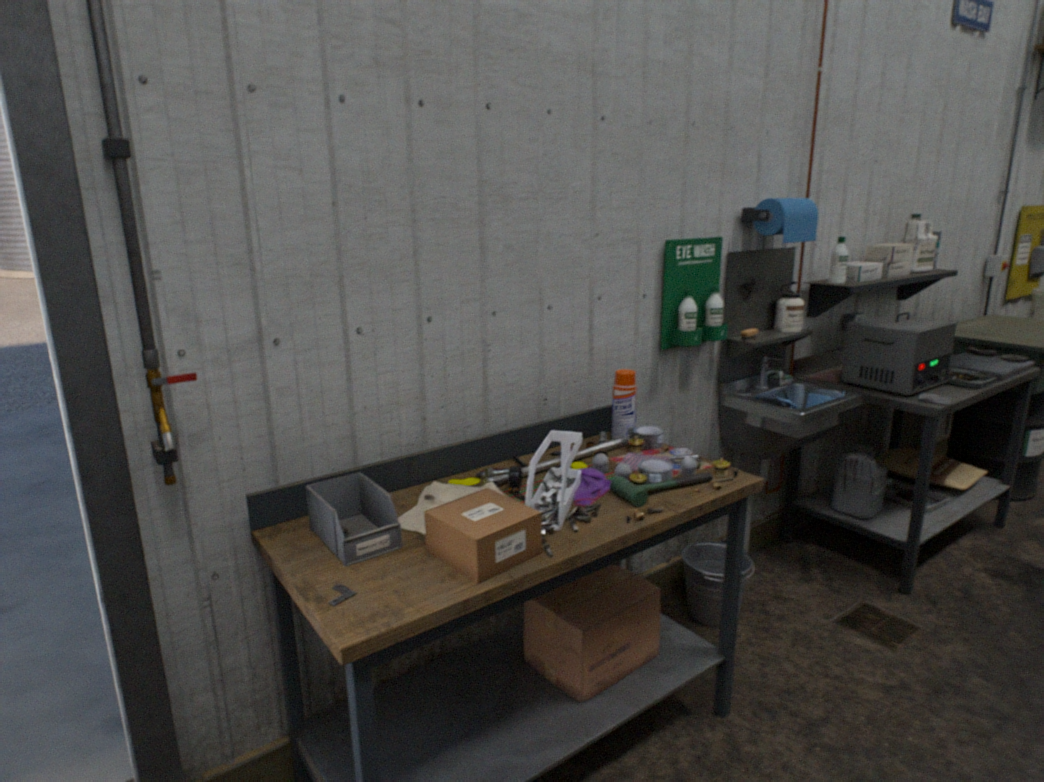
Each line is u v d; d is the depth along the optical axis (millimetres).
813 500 3324
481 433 2214
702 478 1999
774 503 3393
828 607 2859
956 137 3745
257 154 1639
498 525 1529
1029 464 3774
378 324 1916
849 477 3116
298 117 1674
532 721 1937
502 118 2016
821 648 2598
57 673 2520
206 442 1706
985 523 3576
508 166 2067
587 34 2140
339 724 1936
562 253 2256
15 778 2056
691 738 2172
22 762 2116
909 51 3267
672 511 1833
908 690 2370
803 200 2737
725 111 2588
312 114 1696
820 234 3147
